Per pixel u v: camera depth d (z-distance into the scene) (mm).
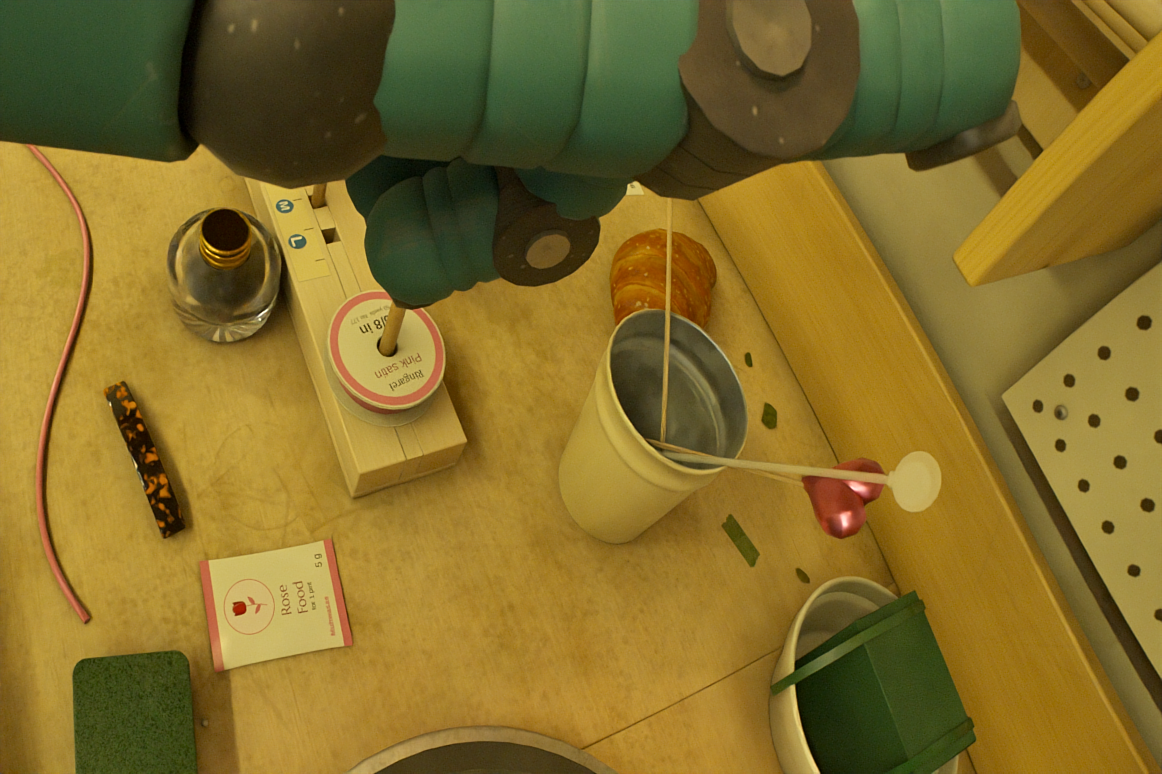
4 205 588
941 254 502
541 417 578
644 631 519
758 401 620
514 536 534
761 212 638
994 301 468
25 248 574
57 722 442
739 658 520
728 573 547
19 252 572
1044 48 390
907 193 520
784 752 480
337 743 461
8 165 606
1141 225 352
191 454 524
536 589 520
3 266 565
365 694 476
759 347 646
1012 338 460
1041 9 294
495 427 568
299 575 497
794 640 475
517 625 508
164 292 575
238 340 566
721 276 674
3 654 452
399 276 86
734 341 643
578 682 498
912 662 439
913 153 51
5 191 594
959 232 485
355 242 580
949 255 496
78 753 406
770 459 597
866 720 442
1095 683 415
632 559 540
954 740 419
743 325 653
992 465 475
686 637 521
